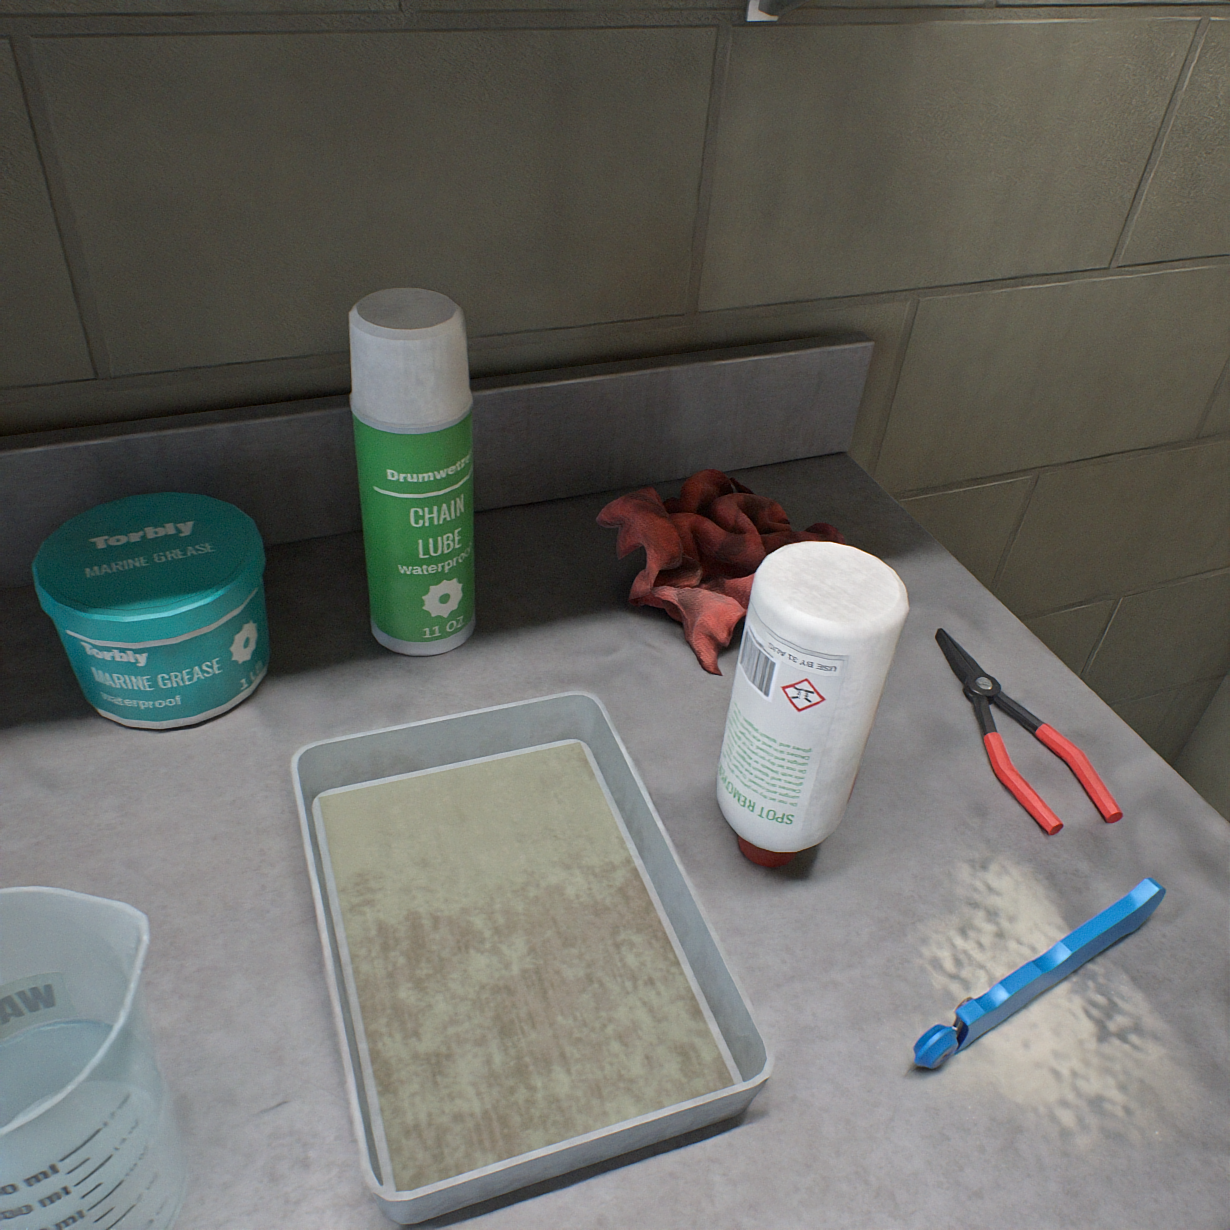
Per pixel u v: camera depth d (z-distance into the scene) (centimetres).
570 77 67.3
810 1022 50.3
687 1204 43.7
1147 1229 44.1
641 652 69.5
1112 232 91.7
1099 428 106.9
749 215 77.9
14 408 67.2
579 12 65.2
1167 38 81.8
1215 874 58.5
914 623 73.5
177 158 62.0
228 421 68.9
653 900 54.4
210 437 68.8
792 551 48.2
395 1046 47.6
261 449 70.6
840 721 47.6
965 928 54.8
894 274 85.9
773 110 73.6
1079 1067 49.4
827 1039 49.7
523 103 67.2
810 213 79.7
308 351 71.9
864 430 95.2
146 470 68.6
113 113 59.5
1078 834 60.1
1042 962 50.4
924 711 66.9
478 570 74.9
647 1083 47.1
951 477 103.2
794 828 52.0
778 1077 48.1
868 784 61.9
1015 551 114.1
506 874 55.1
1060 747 64.1
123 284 65.1
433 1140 44.6
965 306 90.7
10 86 57.0
